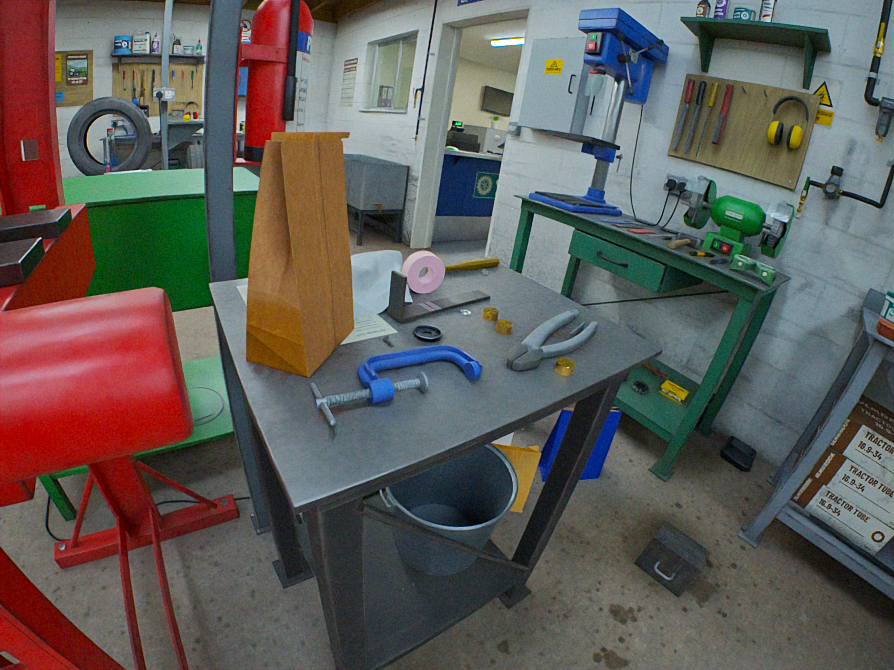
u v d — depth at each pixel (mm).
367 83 4087
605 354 584
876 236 1133
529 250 2645
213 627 751
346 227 468
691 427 1376
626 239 1469
